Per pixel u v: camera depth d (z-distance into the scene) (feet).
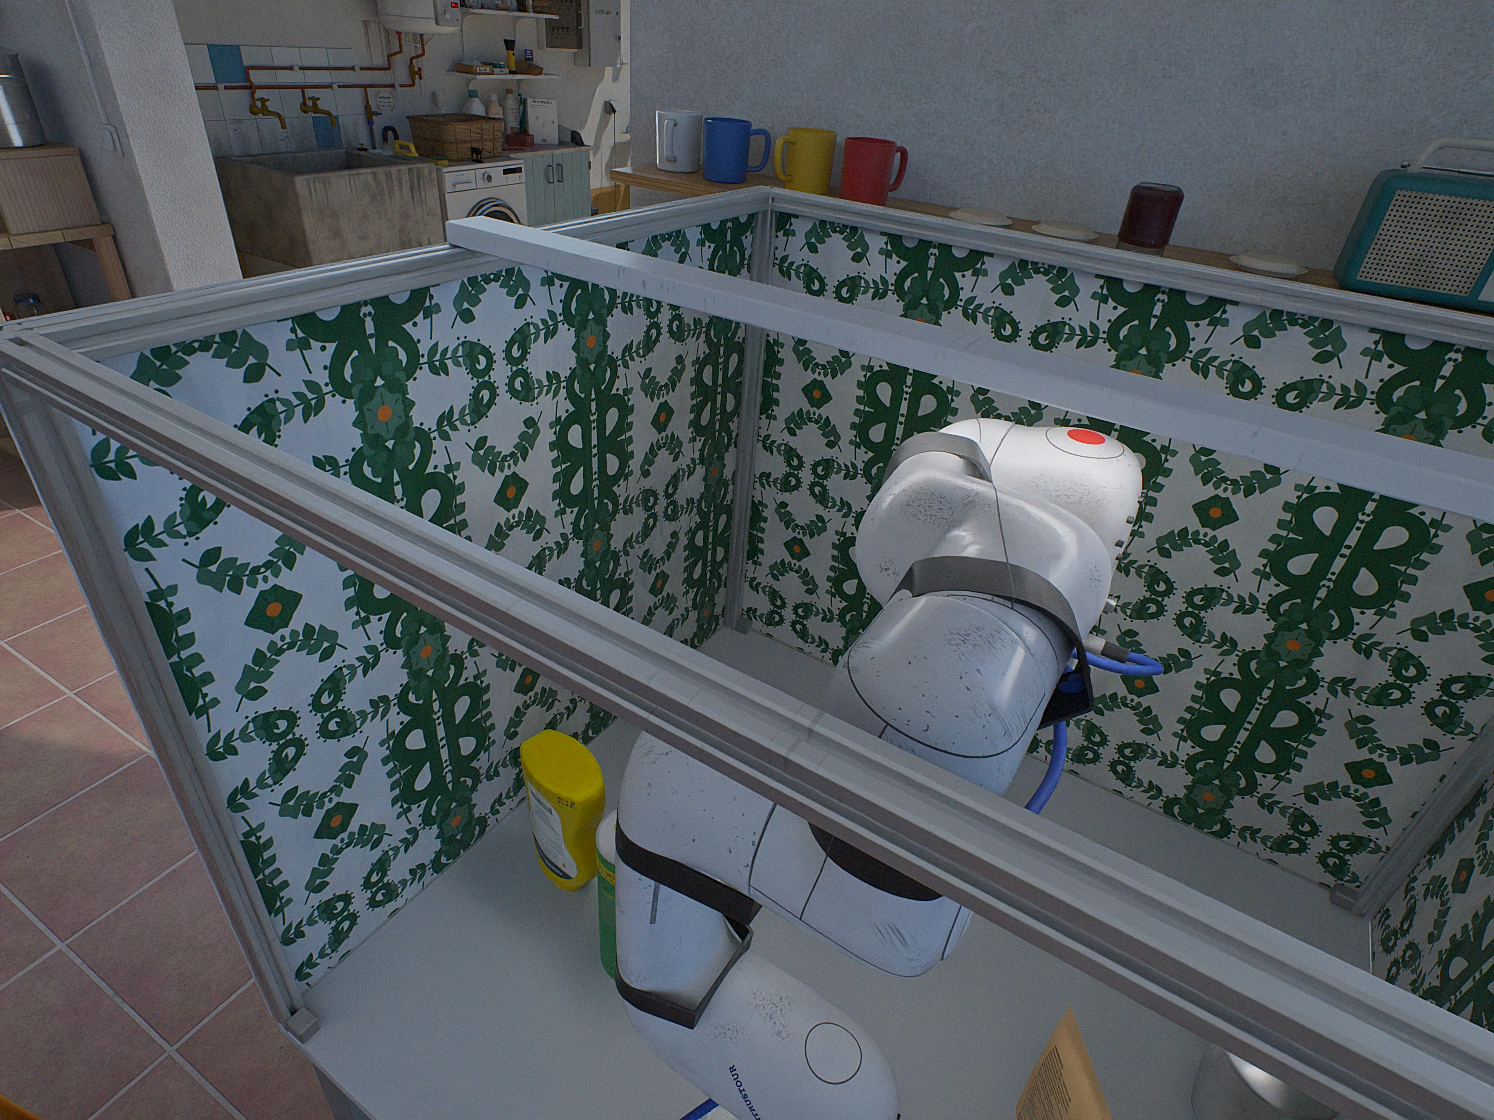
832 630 3.798
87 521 1.470
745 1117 1.501
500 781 2.923
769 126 4.827
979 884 0.620
